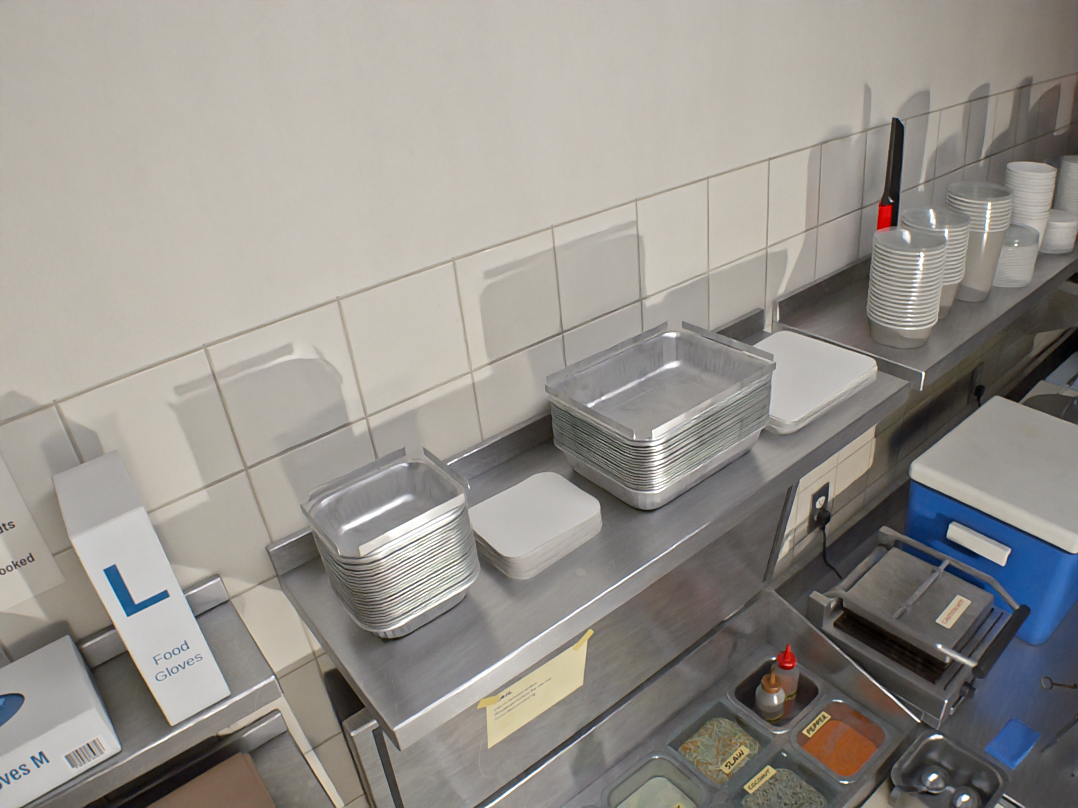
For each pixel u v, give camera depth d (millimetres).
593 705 1309
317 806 875
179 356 745
